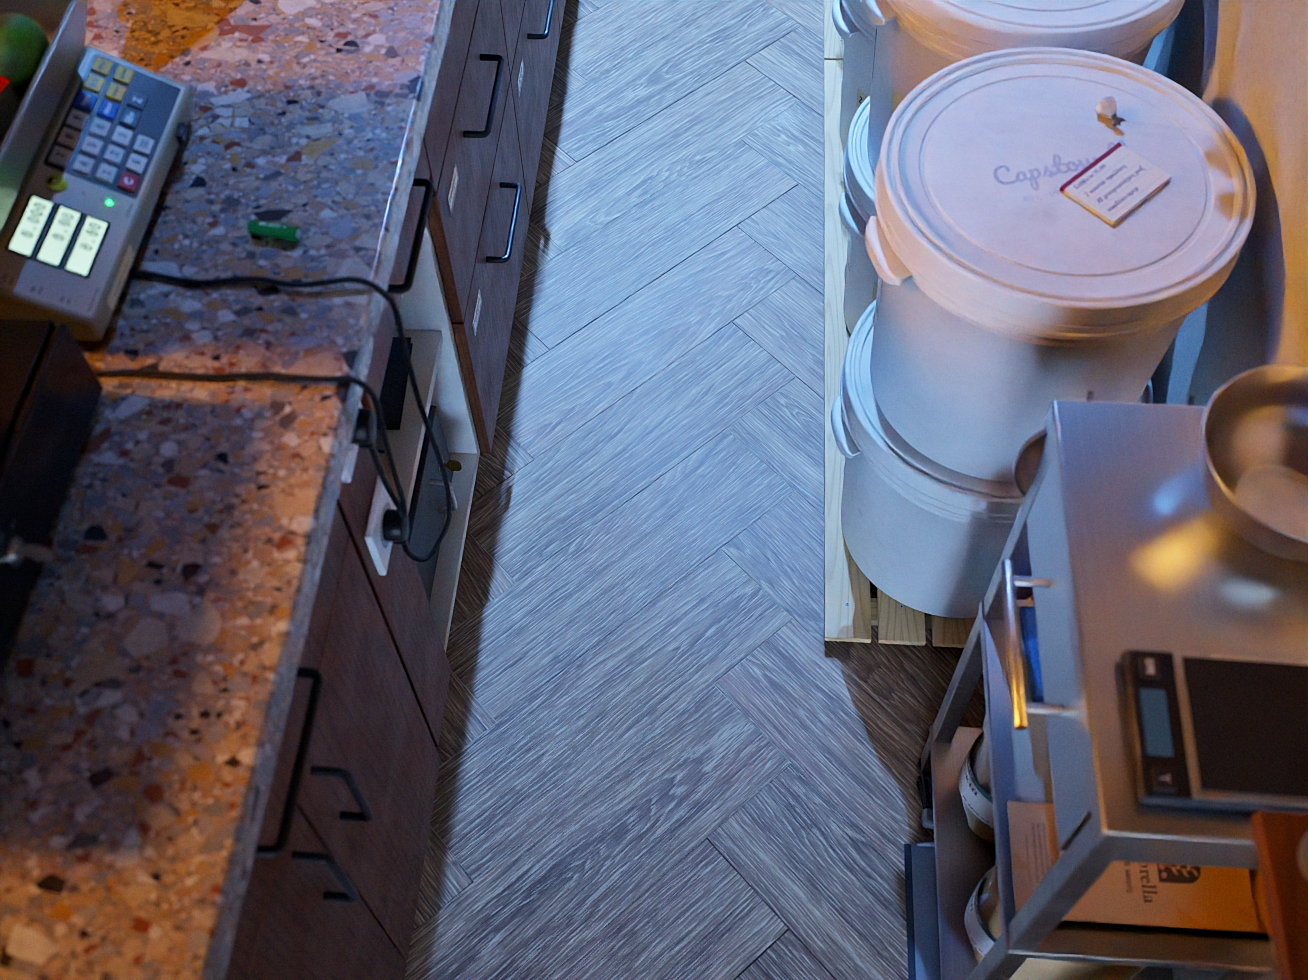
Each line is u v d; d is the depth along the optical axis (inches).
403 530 57.88
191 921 36.25
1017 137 61.11
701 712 79.53
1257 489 46.46
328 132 53.24
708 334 95.43
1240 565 44.88
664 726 79.08
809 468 88.97
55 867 37.13
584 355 94.57
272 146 52.85
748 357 94.22
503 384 93.28
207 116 53.87
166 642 40.91
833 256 97.74
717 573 84.70
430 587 78.38
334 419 45.45
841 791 76.70
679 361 94.13
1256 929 52.14
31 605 41.69
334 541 51.52
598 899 73.56
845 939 72.16
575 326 96.05
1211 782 39.70
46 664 40.57
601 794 76.85
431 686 71.08
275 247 49.86
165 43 56.41
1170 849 44.48
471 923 72.96
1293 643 43.27
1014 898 53.11
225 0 57.91
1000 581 57.85
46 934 36.13
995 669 59.26
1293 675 41.54
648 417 91.50
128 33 56.81
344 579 53.15
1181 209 58.46
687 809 76.28
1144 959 52.36
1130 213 58.39
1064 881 45.12
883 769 77.38
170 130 51.13
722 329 95.66
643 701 79.98
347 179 51.77
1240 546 45.28
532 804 76.60
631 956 71.86
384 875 62.19
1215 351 65.57
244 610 41.47
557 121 107.86
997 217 58.39
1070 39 65.06
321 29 56.73
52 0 49.34
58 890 36.78
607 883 74.04
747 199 102.70
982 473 68.28
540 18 96.74
